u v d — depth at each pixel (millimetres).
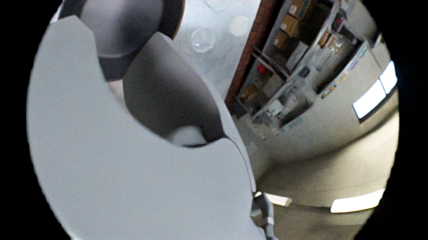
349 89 752
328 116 1337
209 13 164
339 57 728
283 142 2776
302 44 878
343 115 992
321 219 390
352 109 771
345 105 912
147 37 140
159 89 65
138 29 117
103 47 93
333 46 712
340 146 1113
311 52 887
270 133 3164
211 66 318
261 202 236
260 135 3648
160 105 71
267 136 3342
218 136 53
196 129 52
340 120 1076
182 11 103
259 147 3674
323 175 1074
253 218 1481
